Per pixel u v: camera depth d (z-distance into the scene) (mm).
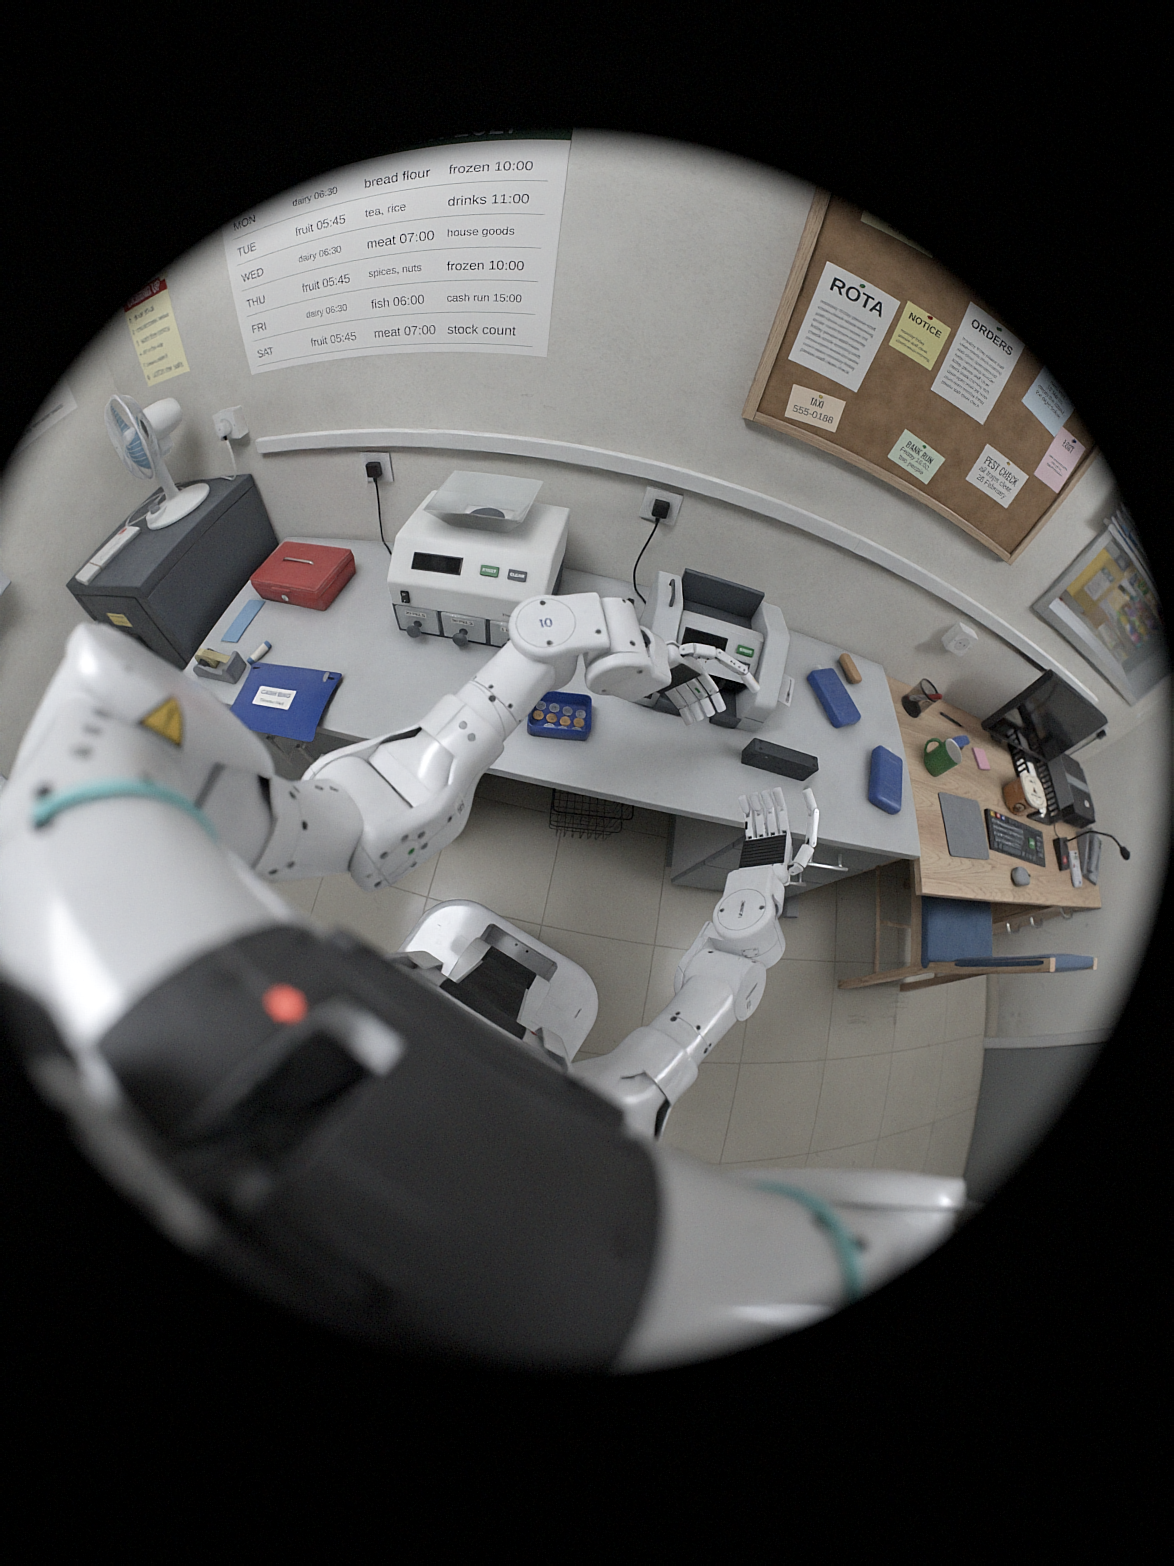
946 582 754
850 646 1050
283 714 757
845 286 322
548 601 458
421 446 785
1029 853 833
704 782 813
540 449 766
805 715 921
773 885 511
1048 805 927
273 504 967
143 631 794
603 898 1430
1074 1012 718
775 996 1297
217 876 90
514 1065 98
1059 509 432
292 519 1017
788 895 1312
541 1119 73
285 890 1309
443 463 842
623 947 1356
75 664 101
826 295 351
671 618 772
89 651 105
